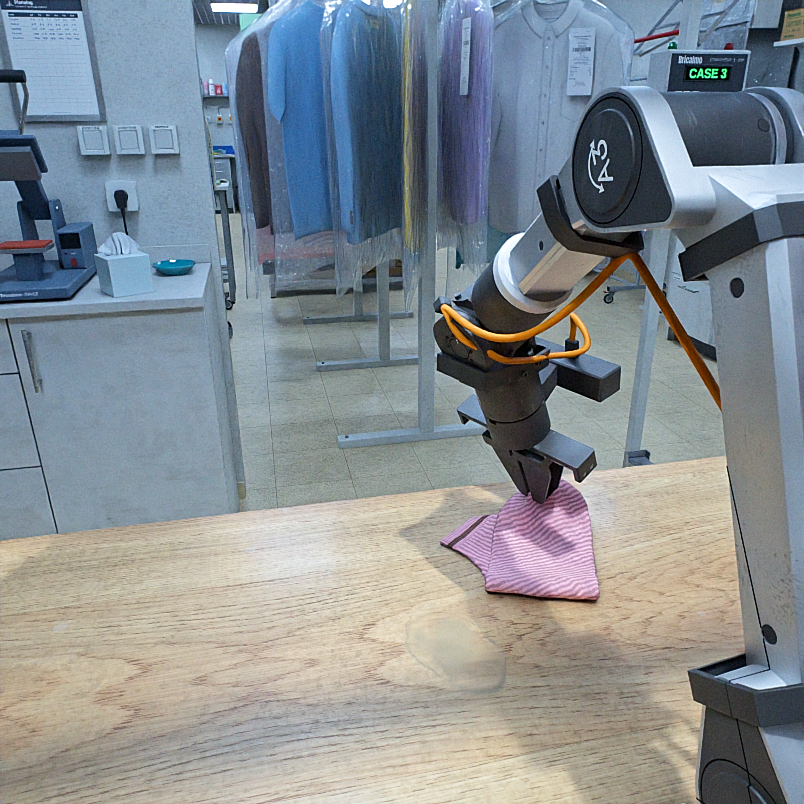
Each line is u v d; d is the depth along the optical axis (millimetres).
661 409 3321
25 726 482
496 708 492
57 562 663
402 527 714
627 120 284
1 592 621
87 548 684
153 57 1981
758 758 257
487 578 609
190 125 2067
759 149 291
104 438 1886
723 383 277
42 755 459
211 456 1973
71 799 429
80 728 480
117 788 436
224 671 528
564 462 587
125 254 1784
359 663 535
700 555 663
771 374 253
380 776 442
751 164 292
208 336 1861
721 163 288
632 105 280
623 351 4164
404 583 627
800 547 253
